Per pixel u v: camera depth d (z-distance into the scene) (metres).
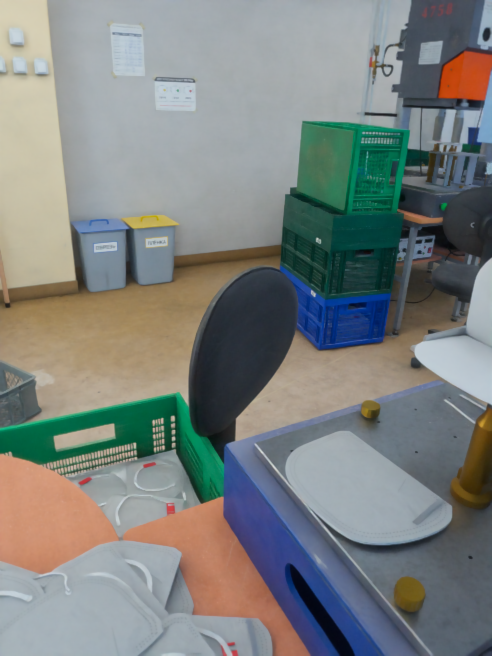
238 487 0.529
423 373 2.425
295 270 2.803
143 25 3.067
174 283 3.490
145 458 1.018
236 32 3.356
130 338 2.664
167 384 2.246
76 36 2.921
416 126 4.266
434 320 3.046
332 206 2.503
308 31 3.595
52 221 3.010
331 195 2.475
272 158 3.864
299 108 3.805
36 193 2.906
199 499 0.959
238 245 4.026
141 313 2.980
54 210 2.991
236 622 0.458
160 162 3.461
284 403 2.138
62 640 0.403
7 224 2.896
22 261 3.017
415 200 2.561
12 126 2.712
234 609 0.478
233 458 0.530
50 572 0.507
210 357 0.773
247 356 0.914
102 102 3.133
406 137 2.300
